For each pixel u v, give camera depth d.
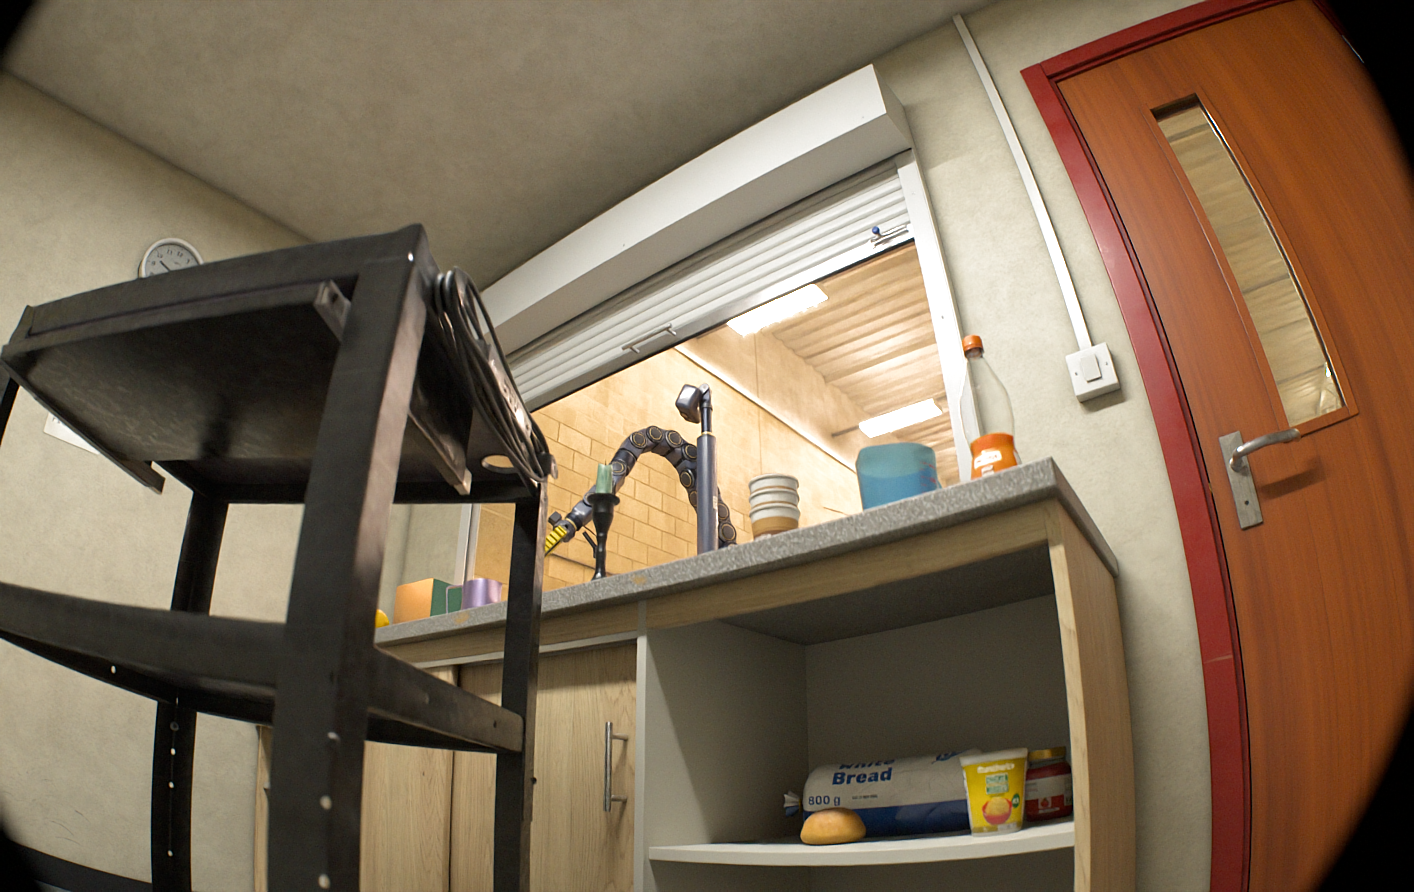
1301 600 0.870
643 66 1.993
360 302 0.646
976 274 1.498
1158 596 1.047
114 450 0.871
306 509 0.557
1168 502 1.087
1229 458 1.033
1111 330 1.256
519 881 0.866
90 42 1.578
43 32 1.456
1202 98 1.230
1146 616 1.050
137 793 1.547
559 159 2.317
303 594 0.525
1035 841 0.666
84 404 0.752
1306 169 1.029
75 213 1.800
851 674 1.369
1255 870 0.745
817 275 1.757
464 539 2.305
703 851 0.923
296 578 0.531
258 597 2.096
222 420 0.794
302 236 2.571
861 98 1.666
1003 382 1.379
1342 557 0.836
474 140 2.226
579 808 1.109
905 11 1.778
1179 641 0.995
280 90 1.953
